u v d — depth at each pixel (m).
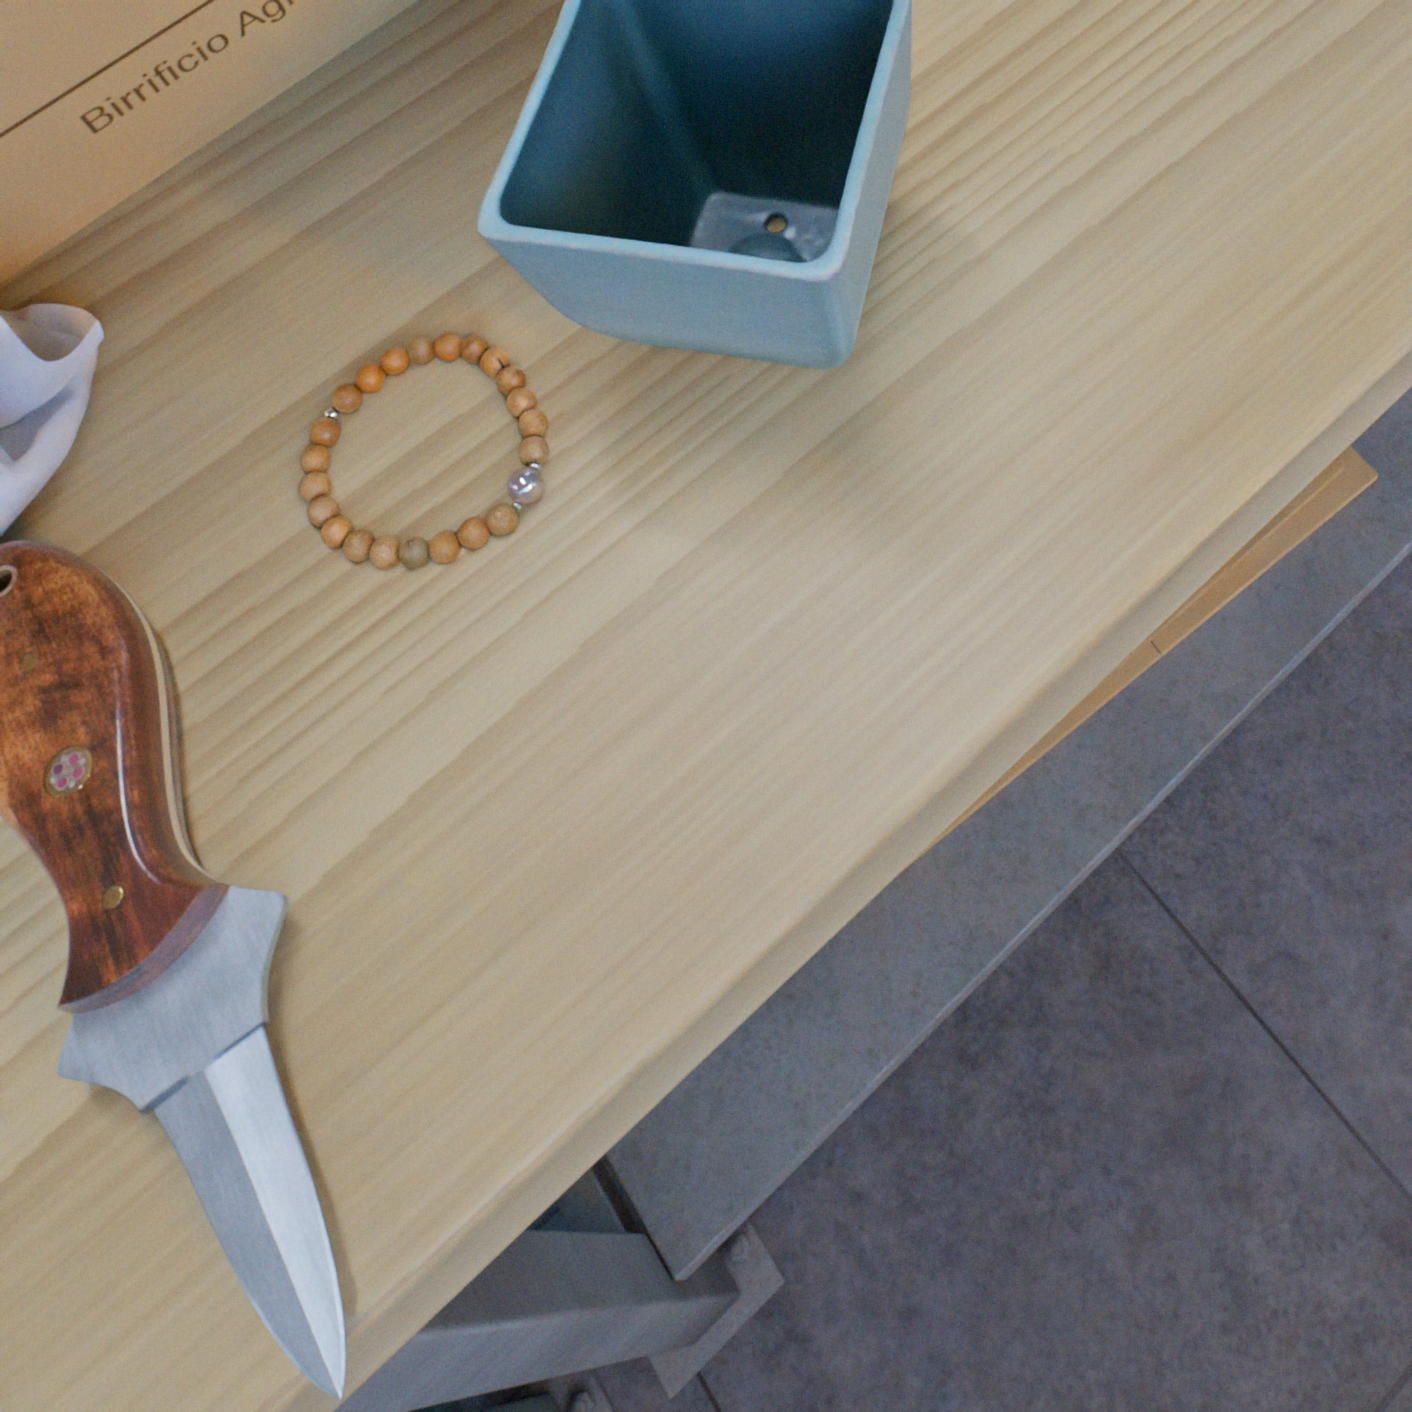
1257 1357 0.928
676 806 0.355
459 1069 0.328
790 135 0.436
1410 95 0.453
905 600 0.379
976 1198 0.989
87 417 0.434
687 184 0.447
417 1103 0.325
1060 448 0.398
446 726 0.372
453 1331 0.541
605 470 0.408
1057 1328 0.946
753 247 0.438
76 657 0.366
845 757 0.358
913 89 0.474
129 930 0.328
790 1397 0.939
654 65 0.428
